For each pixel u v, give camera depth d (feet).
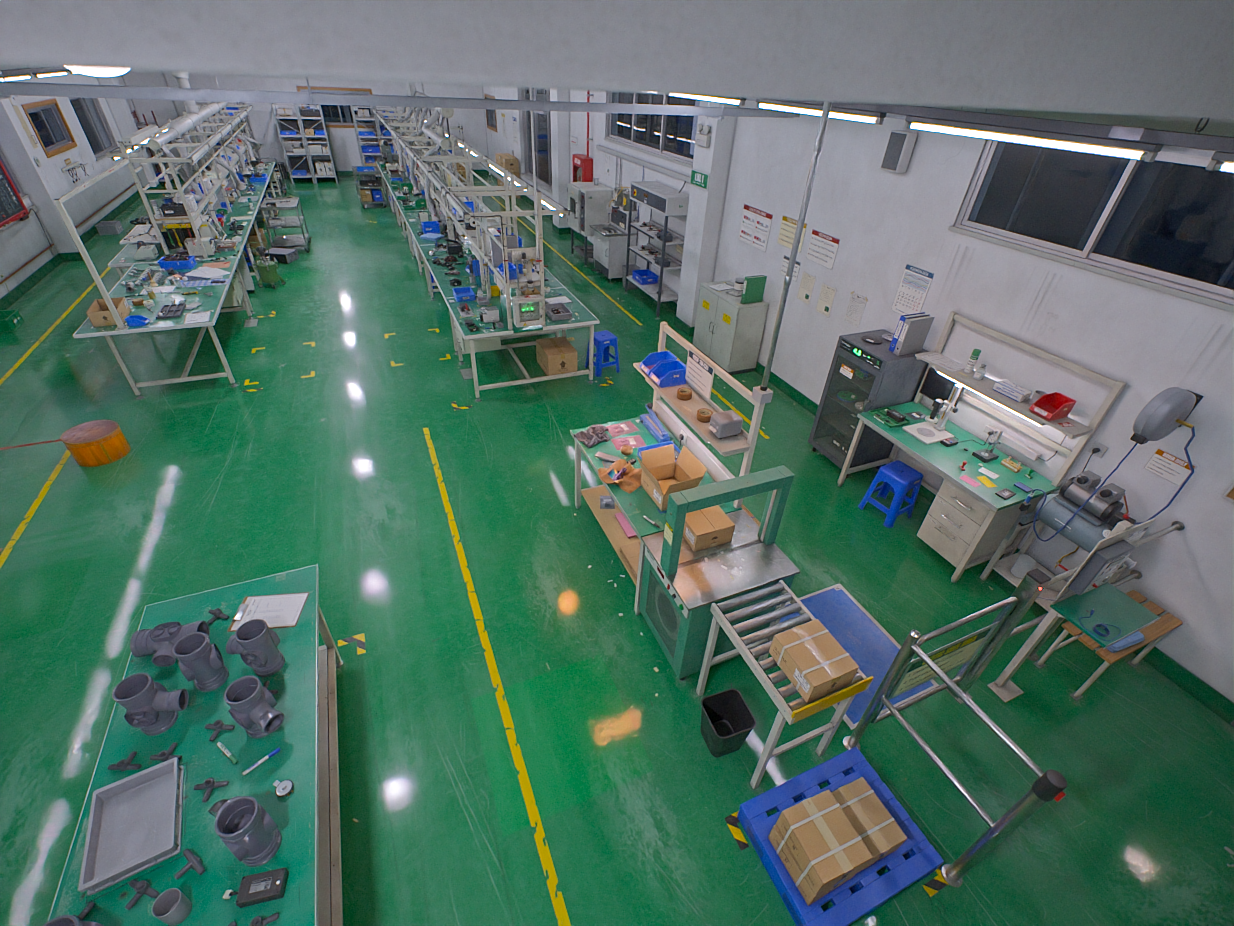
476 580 13.435
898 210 15.947
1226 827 9.719
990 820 7.992
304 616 9.296
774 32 1.599
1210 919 8.612
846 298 18.350
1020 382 13.804
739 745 10.207
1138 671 12.273
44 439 17.175
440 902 8.295
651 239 29.515
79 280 28.334
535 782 9.742
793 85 1.708
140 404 19.088
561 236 40.422
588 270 34.089
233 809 6.252
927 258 15.422
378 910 8.180
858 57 1.744
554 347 22.314
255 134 50.840
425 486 16.256
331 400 19.953
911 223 15.655
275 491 15.732
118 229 35.359
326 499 15.565
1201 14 2.232
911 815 9.617
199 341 22.113
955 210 14.434
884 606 13.424
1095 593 9.983
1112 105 2.311
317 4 1.185
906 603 13.537
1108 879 8.982
